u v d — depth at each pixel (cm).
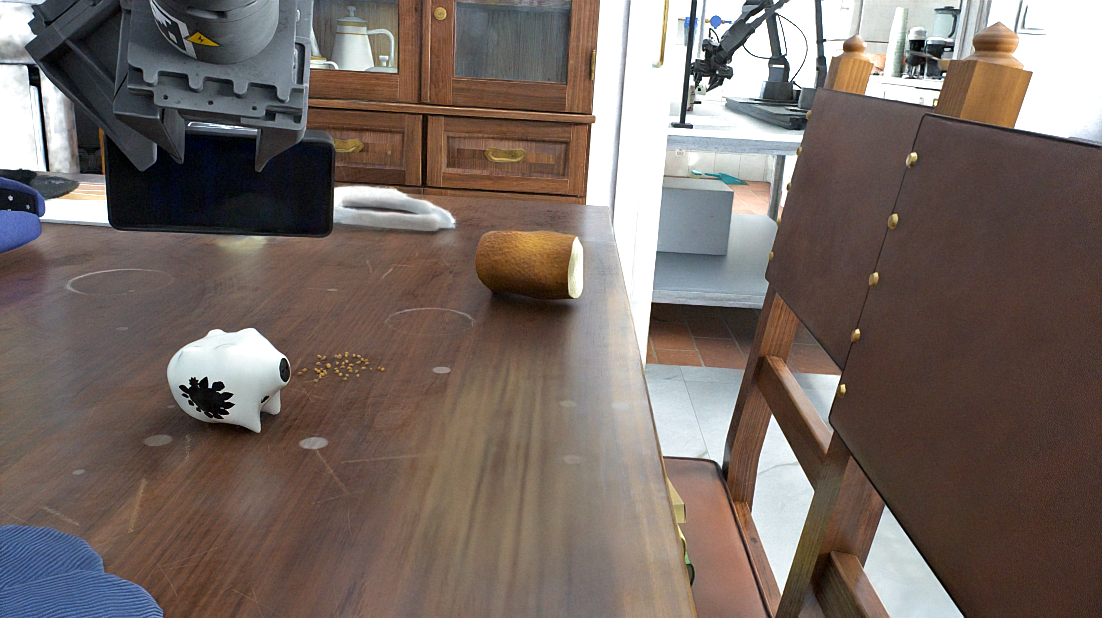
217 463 40.3
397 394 49.3
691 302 278.4
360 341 57.4
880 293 56.0
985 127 46.9
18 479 37.9
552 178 206.5
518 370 54.0
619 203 244.6
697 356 284.4
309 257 77.9
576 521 37.2
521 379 52.6
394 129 204.3
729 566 85.4
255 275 71.2
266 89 42.4
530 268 65.2
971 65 51.4
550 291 66.0
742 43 302.6
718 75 313.9
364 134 205.4
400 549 34.4
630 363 56.4
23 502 36.1
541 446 44.0
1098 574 31.9
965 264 45.9
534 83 200.8
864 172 74.5
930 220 50.7
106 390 47.5
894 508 48.8
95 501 36.5
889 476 50.0
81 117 243.0
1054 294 37.8
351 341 57.3
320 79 201.4
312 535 35.0
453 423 46.0
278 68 42.2
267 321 60.2
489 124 203.3
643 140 240.5
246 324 59.4
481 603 31.4
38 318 58.1
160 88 40.9
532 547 35.1
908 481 47.6
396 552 34.2
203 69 41.1
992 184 44.6
